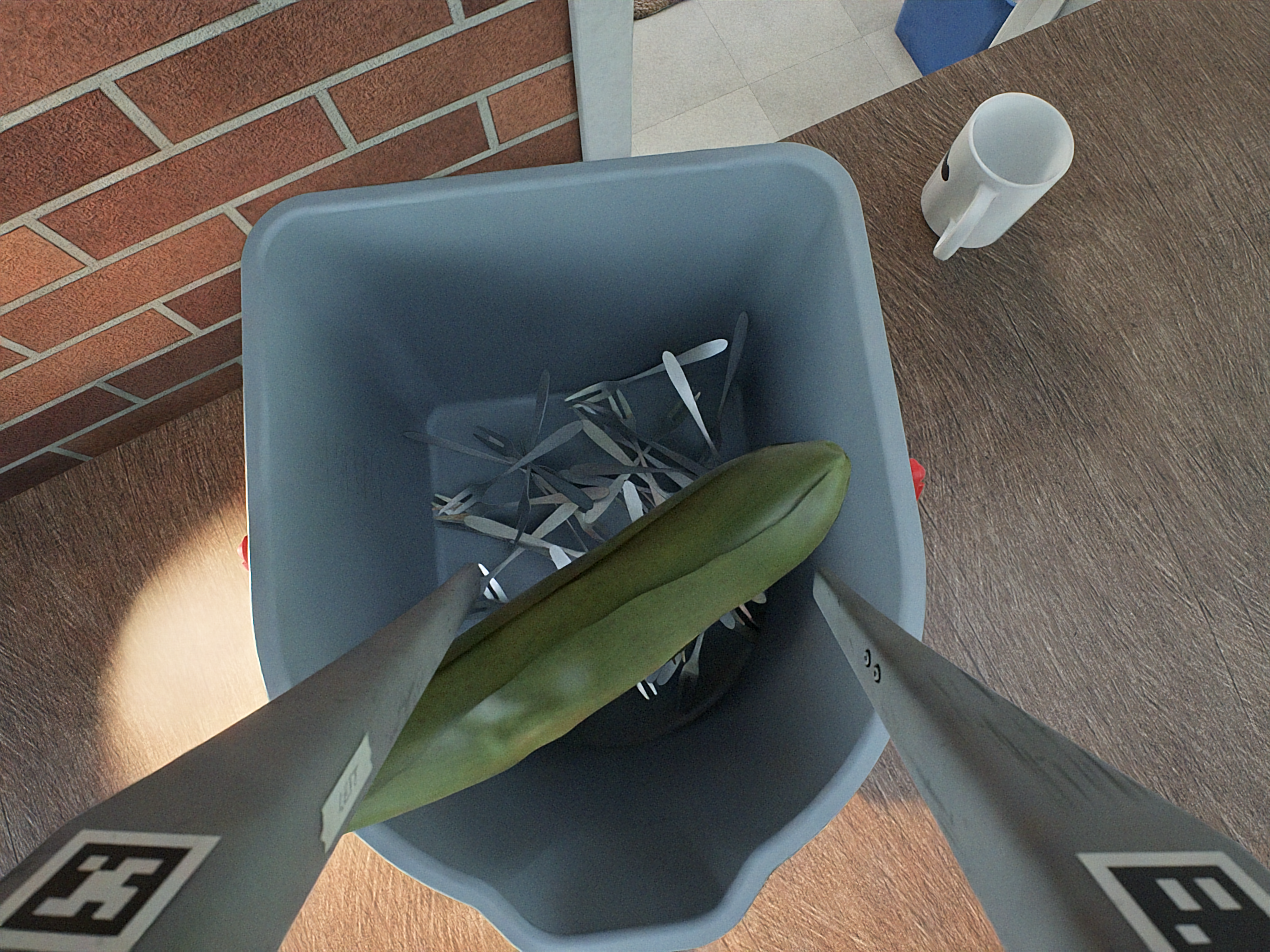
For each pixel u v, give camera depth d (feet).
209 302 2.036
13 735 1.847
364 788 0.385
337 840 0.352
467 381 1.853
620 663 0.575
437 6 1.495
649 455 1.900
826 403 1.330
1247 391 2.013
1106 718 1.866
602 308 1.577
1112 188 2.113
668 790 1.409
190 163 1.569
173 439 1.978
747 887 0.996
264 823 0.293
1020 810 0.300
